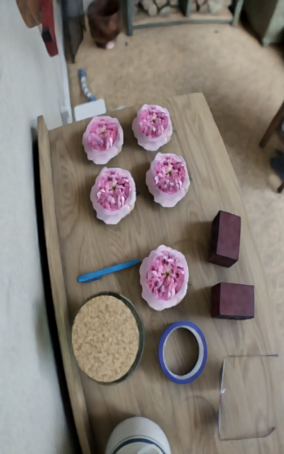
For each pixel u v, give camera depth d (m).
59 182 0.532
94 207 0.499
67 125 0.578
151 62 1.742
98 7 1.656
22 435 0.215
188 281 0.481
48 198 0.467
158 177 0.506
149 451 0.248
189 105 0.611
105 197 0.487
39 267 0.433
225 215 0.469
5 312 0.260
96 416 0.401
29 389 0.269
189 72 1.729
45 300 0.428
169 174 0.511
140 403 0.411
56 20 1.543
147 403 0.412
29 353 0.300
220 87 1.702
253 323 0.460
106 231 0.504
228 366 0.435
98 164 0.549
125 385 0.420
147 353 0.439
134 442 0.293
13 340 0.263
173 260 0.453
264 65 1.833
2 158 0.332
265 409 0.408
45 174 0.481
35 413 0.264
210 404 0.413
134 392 0.417
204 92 1.675
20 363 0.265
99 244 0.496
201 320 0.460
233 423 0.401
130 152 0.561
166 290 0.432
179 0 1.839
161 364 0.411
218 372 0.431
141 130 0.539
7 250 0.303
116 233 0.504
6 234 0.309
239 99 1.680
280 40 1.848
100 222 0.509
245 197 1.442
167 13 1.781
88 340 0.297
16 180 0.385
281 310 1.248
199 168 0.556
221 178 0.552
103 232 0.503
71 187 0.530
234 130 1.588
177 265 0.446
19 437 0.208
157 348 0.442
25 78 0.524
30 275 0.376
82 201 0.521
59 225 0.504
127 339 0.299
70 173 0.540
